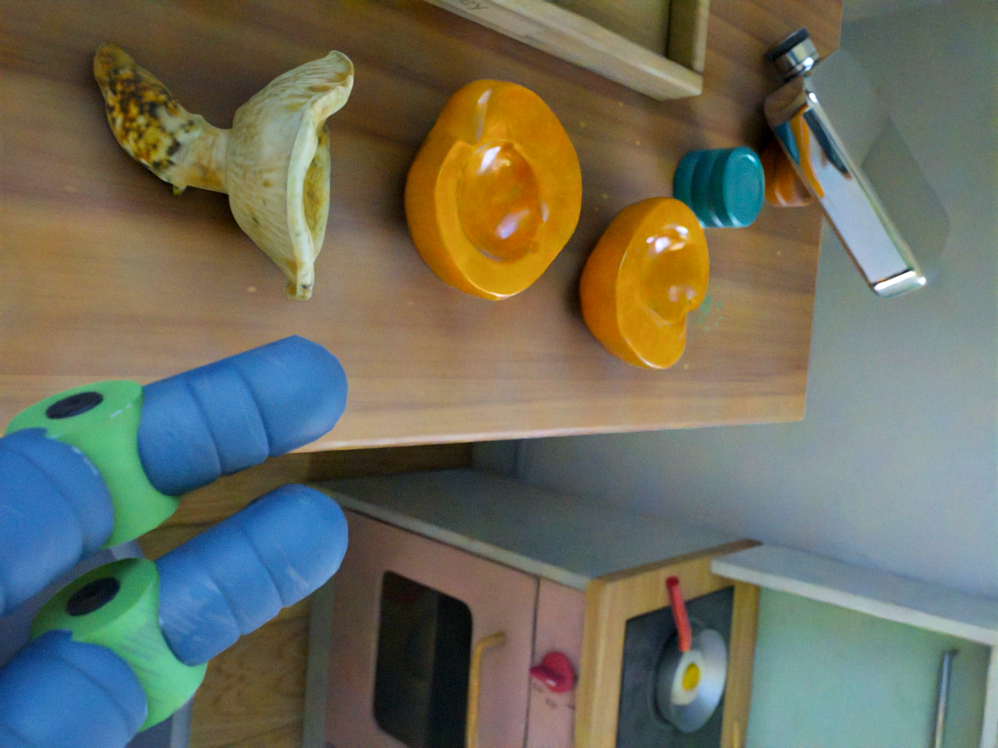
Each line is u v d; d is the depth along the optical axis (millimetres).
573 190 263
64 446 87
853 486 934
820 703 928
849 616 907
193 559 98
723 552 911
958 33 865
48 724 81
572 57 290
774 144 395
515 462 1288
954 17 868
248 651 1097
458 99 237
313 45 225
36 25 178
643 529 1005
